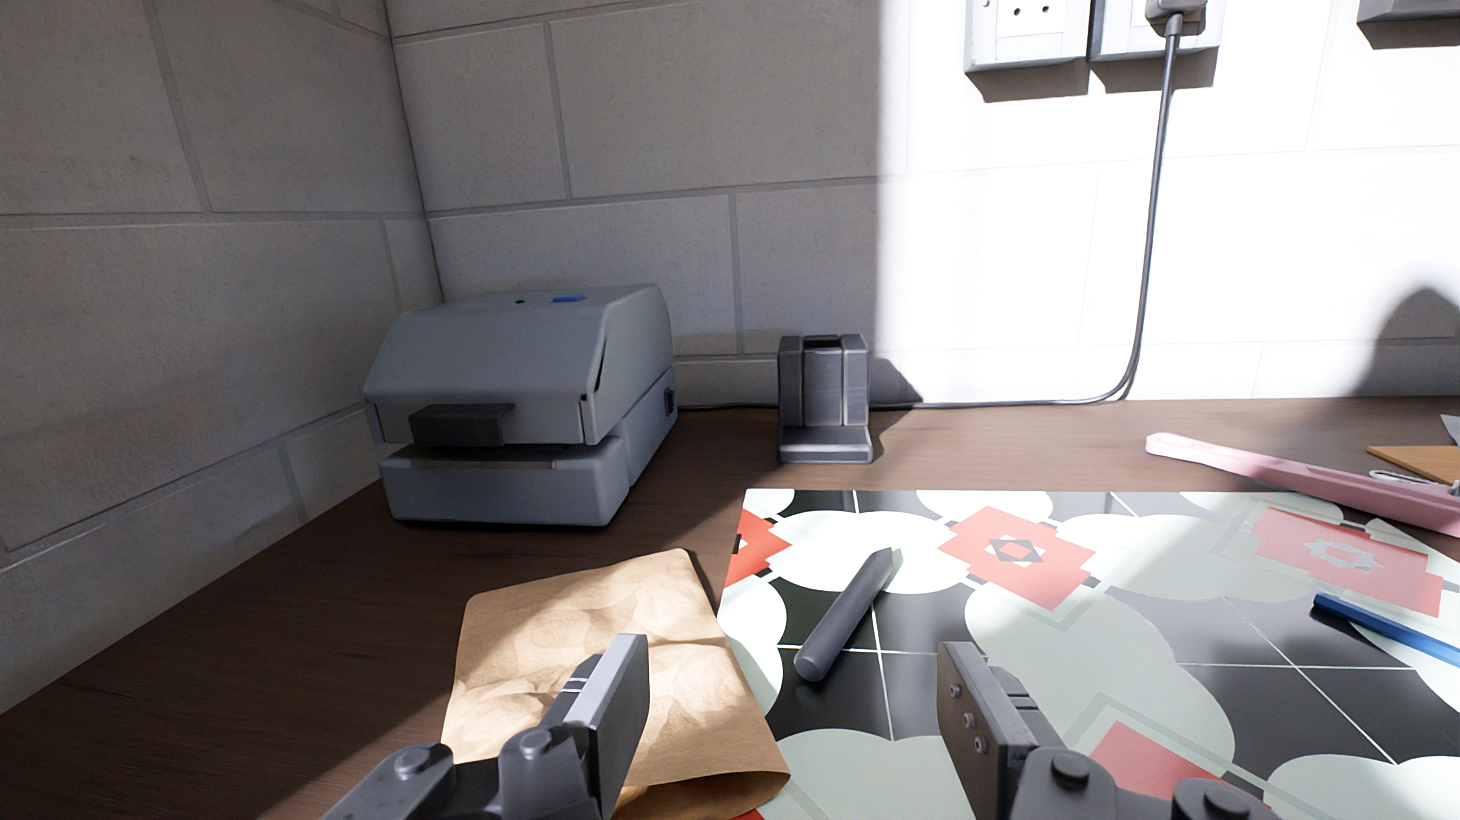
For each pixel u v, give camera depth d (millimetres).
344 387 584
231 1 462
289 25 518
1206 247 585
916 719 253
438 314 457
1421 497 361
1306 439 505
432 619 346
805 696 270
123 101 386
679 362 719
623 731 113
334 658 316
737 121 619
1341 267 570
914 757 235
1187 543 365
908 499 450
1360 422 532
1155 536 376
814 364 547
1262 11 514
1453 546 338
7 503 325
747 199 644
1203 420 566
